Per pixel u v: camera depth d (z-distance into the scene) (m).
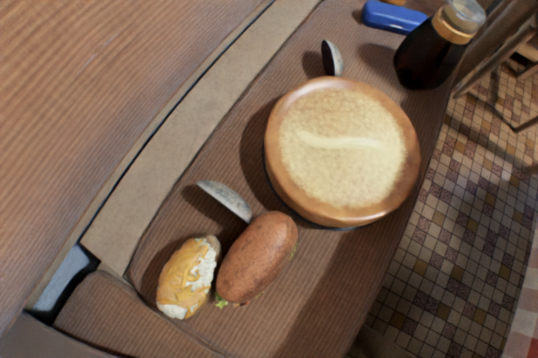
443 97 0.455
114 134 0.285
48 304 0.434
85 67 0.208
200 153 0.416
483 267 0.790
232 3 0.347
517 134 0.963
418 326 0.735
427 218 0.847
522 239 0.819
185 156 0.437
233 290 0.277
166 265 0.298
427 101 0.448
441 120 0.444
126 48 0.239
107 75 0.236
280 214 0.317
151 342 0.321
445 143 0.940
